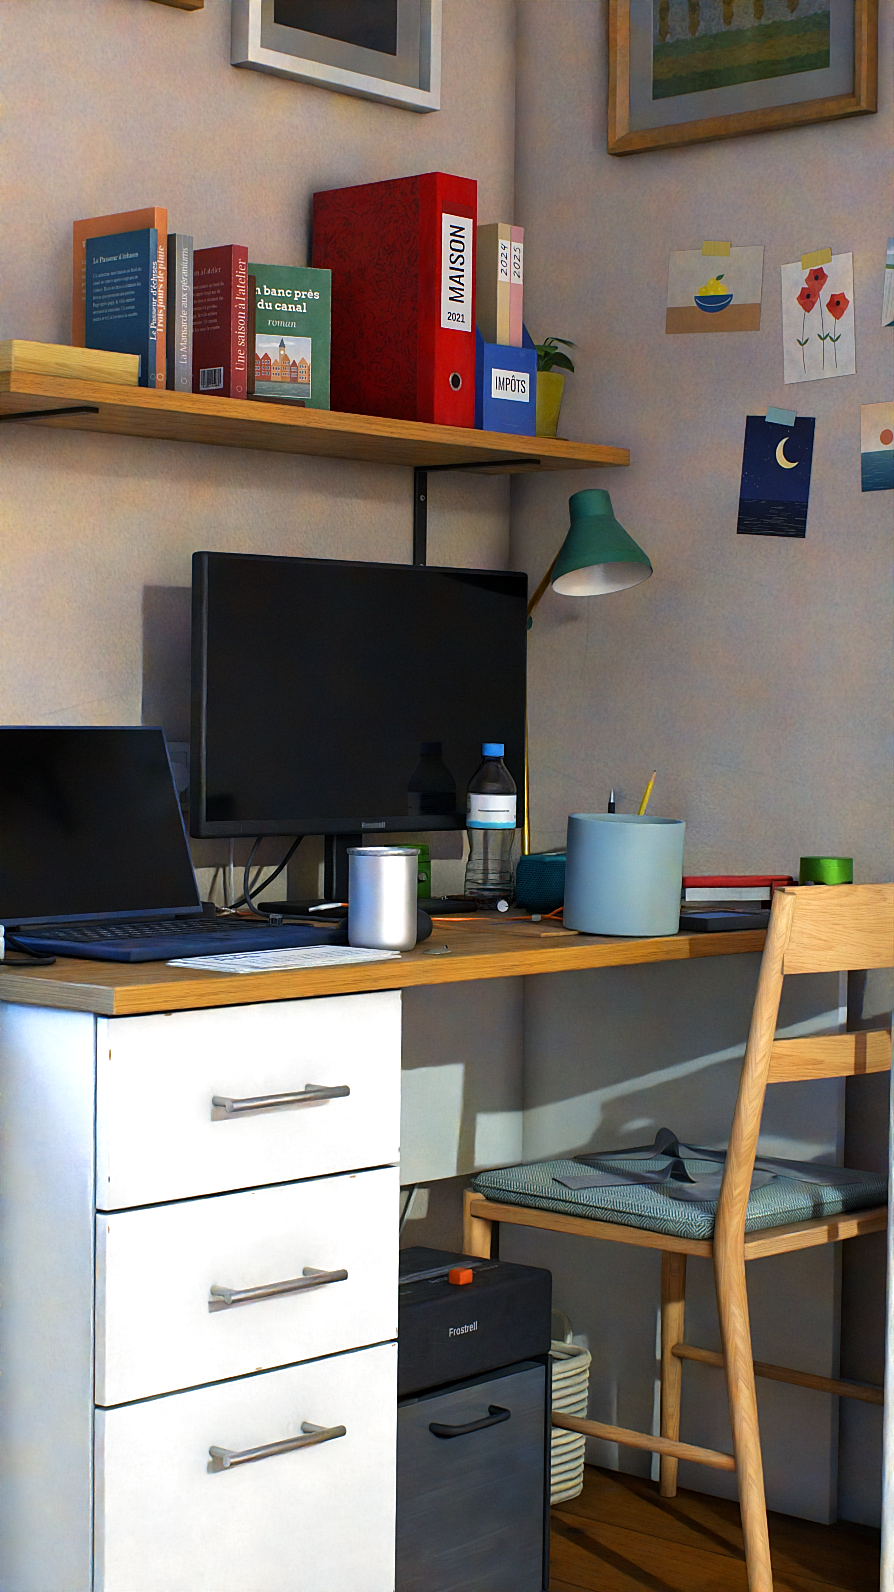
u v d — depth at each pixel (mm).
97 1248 2374
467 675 3323
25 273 3013
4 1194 2459
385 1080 2621
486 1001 3510
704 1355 3301
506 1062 3543
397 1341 2753
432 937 2882
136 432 3093
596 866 2915
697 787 3425
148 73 3136
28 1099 2433
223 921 2865
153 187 3148
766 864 3354
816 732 3300
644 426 3473
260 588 3076
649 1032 3424
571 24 3544
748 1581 2811
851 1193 3019
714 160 3390
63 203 3050
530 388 3304
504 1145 3546
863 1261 3266
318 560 3141
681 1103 3391
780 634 3334
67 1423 2403
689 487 3426
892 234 3213
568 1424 2982
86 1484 2387
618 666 3509
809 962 2799
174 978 2415
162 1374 2419
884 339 3223
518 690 3390
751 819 3369
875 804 3243
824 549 3287
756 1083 2797
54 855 2784
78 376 2787
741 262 3363
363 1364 2612
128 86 3115
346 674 3177
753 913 3080
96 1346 2377
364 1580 2623
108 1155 2363
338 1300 2583
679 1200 2918
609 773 3523
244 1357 2493
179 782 3165
